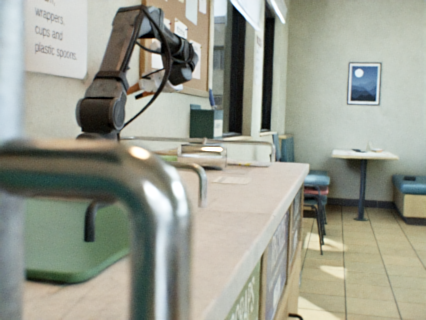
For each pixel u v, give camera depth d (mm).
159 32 1141
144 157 144
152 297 142
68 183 146
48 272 430
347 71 7075
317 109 7201
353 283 3748
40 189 149
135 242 143
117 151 145
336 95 7130
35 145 151
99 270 455
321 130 7209
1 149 151
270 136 5826
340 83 7107
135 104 1906
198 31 2642
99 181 144
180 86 1621
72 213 682
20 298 165
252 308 714
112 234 570
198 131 2606
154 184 141
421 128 6910
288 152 6438
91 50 1546
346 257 4461
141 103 1963
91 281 439
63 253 486
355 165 7138
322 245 4870
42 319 354
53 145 150
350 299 3402
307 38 7165
